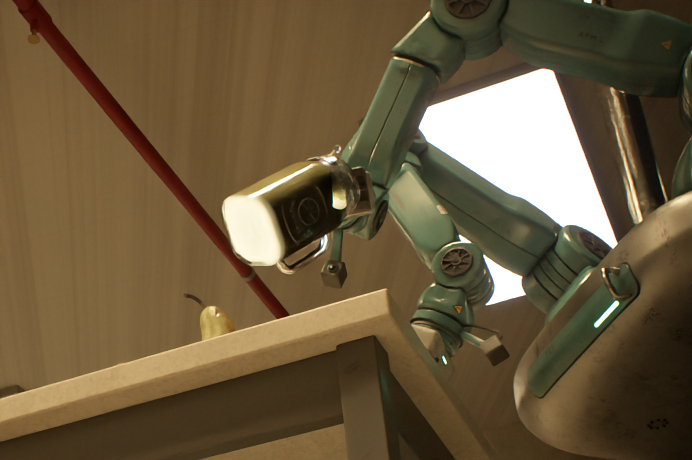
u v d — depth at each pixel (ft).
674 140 14.014
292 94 13.204
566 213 14.867
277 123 13.570
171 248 15.387
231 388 3.774
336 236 4.968
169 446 3.774
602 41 4.981
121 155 13.923
